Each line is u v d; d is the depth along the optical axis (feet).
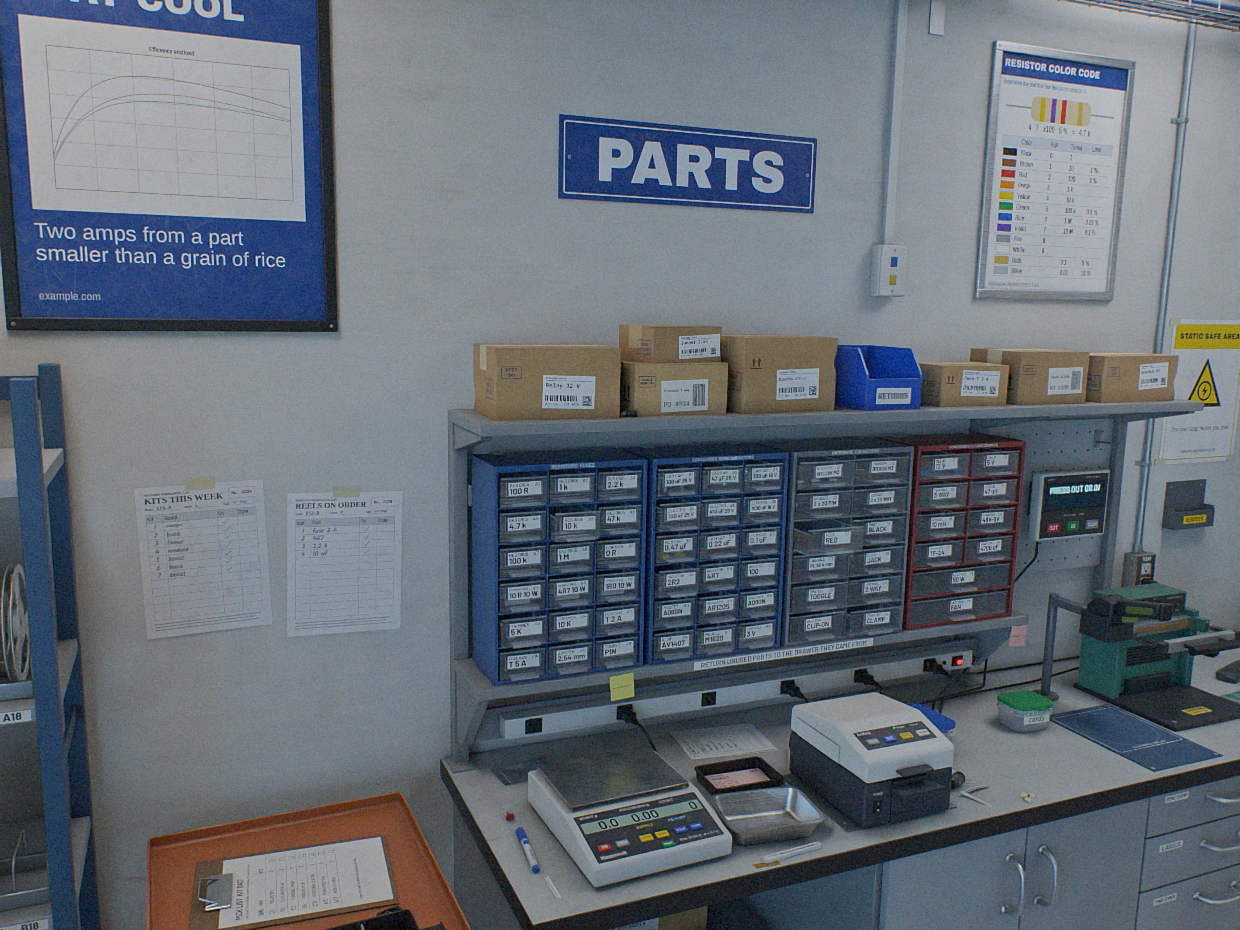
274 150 5.877
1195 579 9.660
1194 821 7.153
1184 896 7.244
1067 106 8.123
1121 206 8.487
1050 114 8.068
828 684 7.556
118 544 5.897
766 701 7.905
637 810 5.778
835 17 7.191
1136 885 7.013
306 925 5.184
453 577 6.566
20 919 4.932
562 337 6.768
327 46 5.878
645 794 5.932
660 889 5.389
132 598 5.973
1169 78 8.522
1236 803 7.084
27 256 5.478
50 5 5.339
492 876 6.014
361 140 6.070
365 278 6.206
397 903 5.374
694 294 7.101
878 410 6.942
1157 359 7.993
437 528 6.638
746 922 7.397
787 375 6.662
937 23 7.518
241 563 6.180
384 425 6.395
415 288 6.335
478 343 6.386
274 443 6.150
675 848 5.534
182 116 5.664
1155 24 8.367
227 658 6.243
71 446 5.720
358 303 6.213
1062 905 6.743
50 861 4.918
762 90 7.058
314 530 6.321
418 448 6.504
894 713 6.416
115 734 6.057
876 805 6.012
